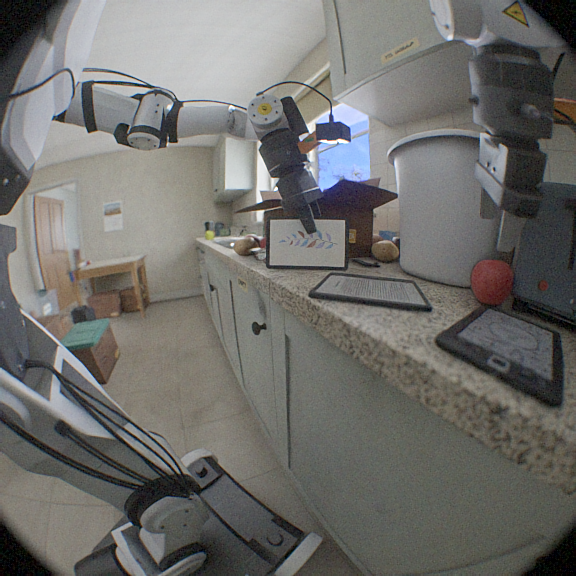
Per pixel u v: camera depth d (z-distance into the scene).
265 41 0.736
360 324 0.187
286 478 0.668
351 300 0.240
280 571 0.223
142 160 2.154
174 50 0.655
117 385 1.087
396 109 0.488
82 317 1.620
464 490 0.092
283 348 0.406
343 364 0.241
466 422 0.090
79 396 0.125
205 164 2.628
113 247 2.296
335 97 0.478
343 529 0.290
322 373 0.302
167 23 0.405
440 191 0.270
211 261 1.321
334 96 0.475
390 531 0.163
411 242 0.359
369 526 0.209
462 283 0.294
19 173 0.068
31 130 0.054
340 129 0.261
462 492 0.093
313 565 0.289
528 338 0.113
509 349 0.106
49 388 0.100
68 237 2.760
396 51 0.248
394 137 0.627
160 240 2.636
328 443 0.312
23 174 0.076
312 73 0.904
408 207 0.346
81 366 0.188
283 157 0.330
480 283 0.211
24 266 1.443
